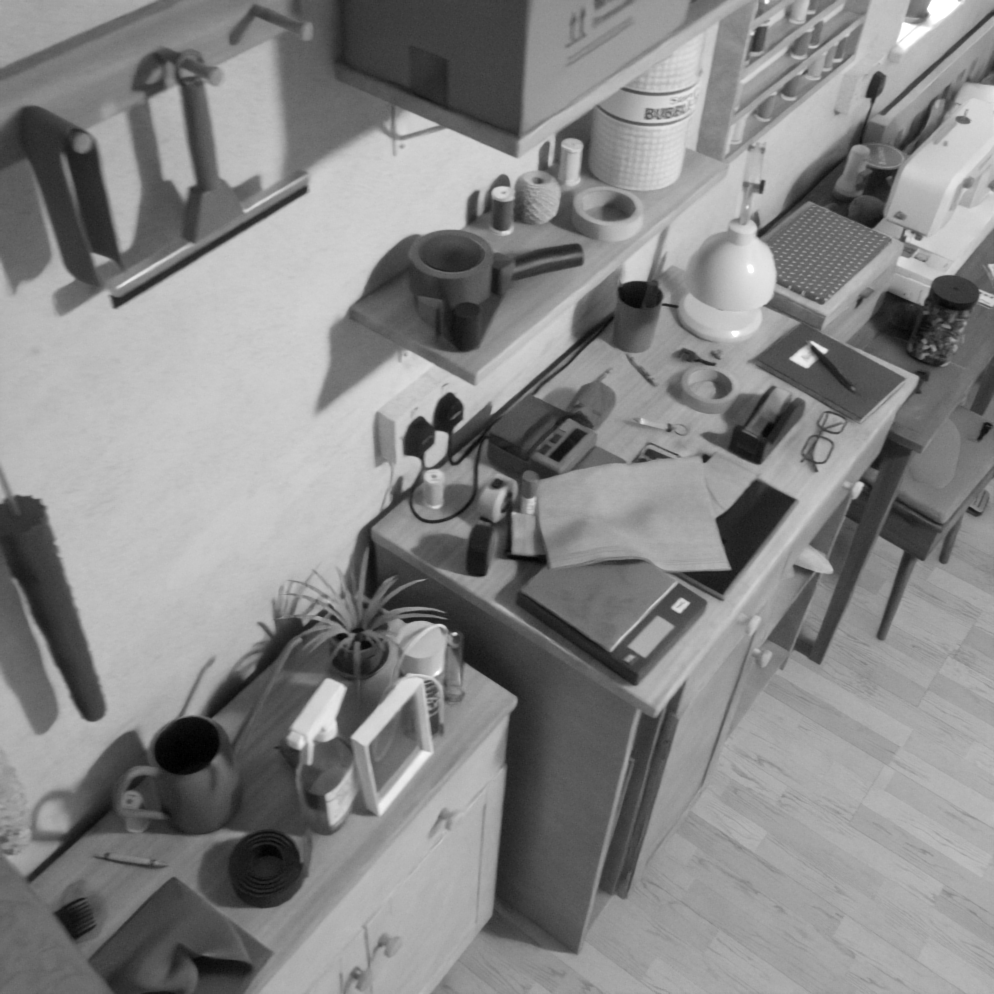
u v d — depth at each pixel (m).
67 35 0.941
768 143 2.374
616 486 1.761
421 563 1.692
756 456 1.834
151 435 1.259
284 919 1.423
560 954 2.205
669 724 1.763
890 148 2.723
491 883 2.051
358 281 1.435
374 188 1.371
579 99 1.175
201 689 1.596
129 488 1.271
